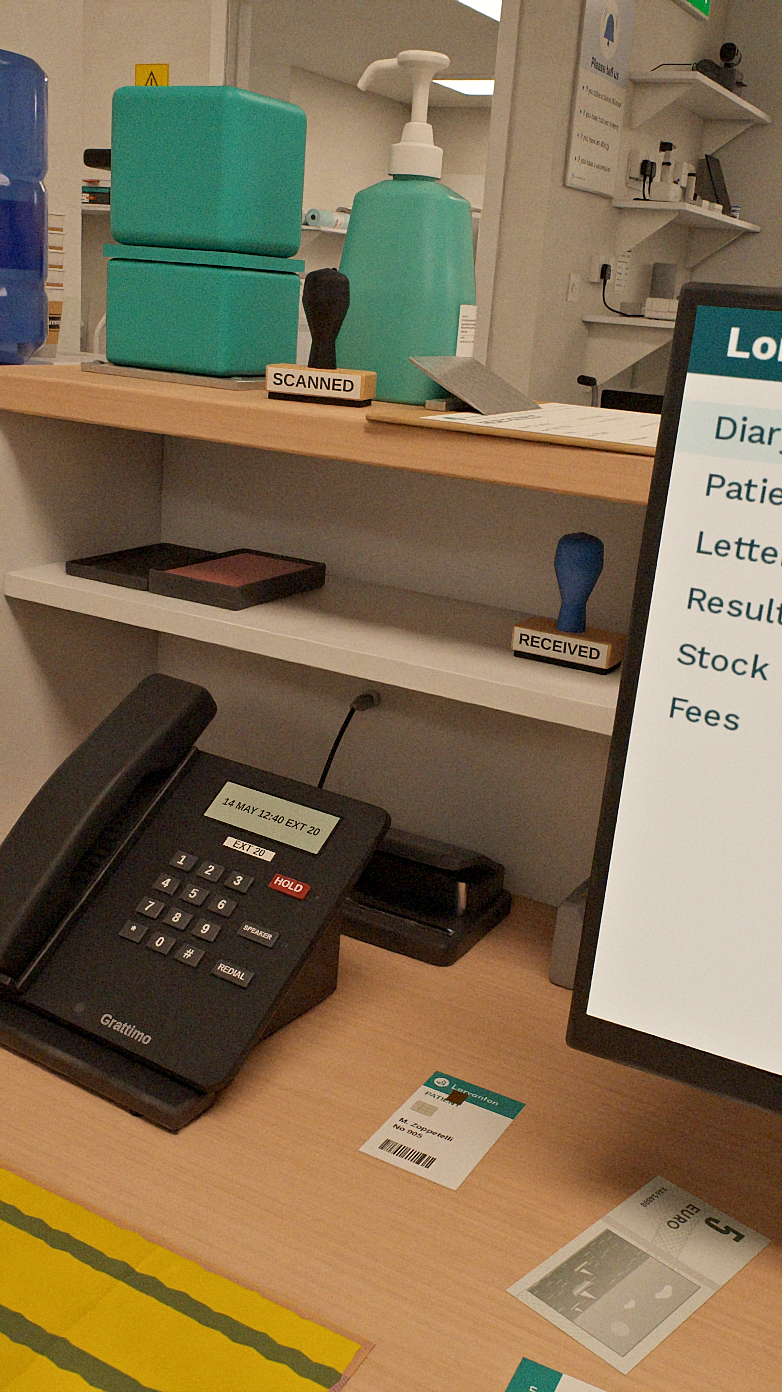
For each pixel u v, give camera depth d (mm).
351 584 944
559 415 798
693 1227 620
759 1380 534
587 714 711
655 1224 620
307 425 744
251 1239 590
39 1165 627
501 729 931
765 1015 536
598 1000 569
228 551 943
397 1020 777
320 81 9245
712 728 527
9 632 914
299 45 8146
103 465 963
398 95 9903
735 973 539
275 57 8654
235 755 1052
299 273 934
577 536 758
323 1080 712
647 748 540
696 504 516
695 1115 708
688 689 529
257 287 860
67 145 2279
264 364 885
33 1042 700
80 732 1003
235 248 836
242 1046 669
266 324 877
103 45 4712
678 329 509
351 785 1004
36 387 833
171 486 1024
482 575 911
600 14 4080
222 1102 686
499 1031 774
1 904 731
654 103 4454
